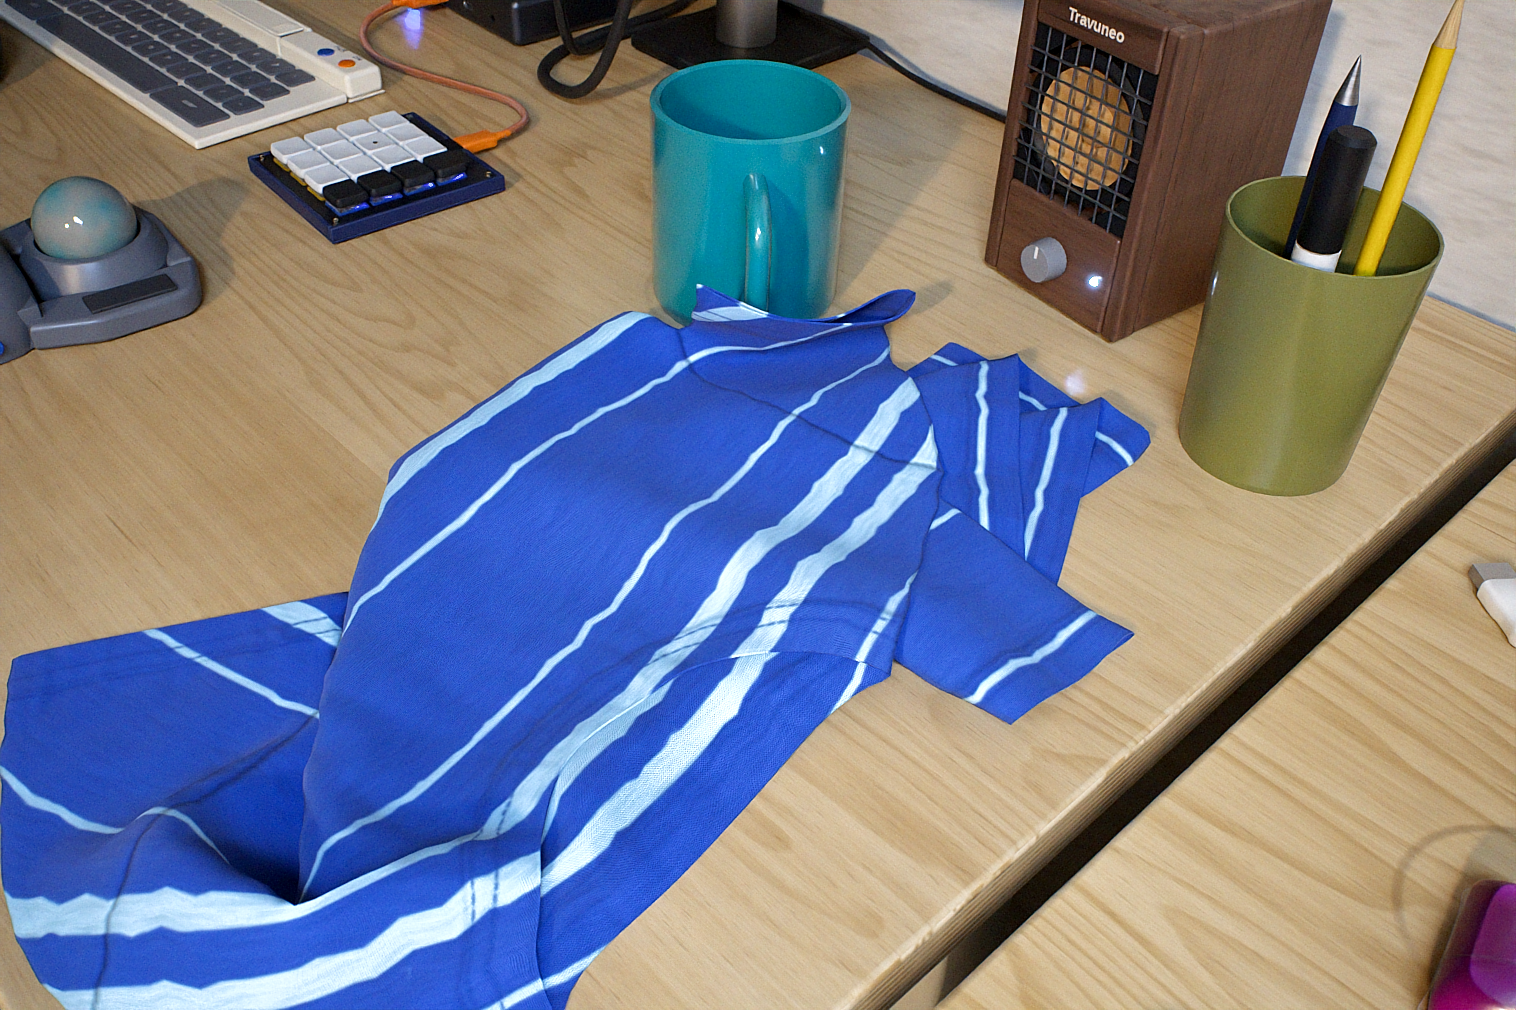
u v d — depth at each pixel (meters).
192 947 0.324
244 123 0.707
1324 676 0.416
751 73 0.586
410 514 0.460
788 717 0.412
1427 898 0.357
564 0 0.810
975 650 0.427
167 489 0.494
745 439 0.506
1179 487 0.516
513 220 0.653
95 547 0.469
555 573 0.456
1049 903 0.352
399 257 0.623
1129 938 0.344
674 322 0.590
